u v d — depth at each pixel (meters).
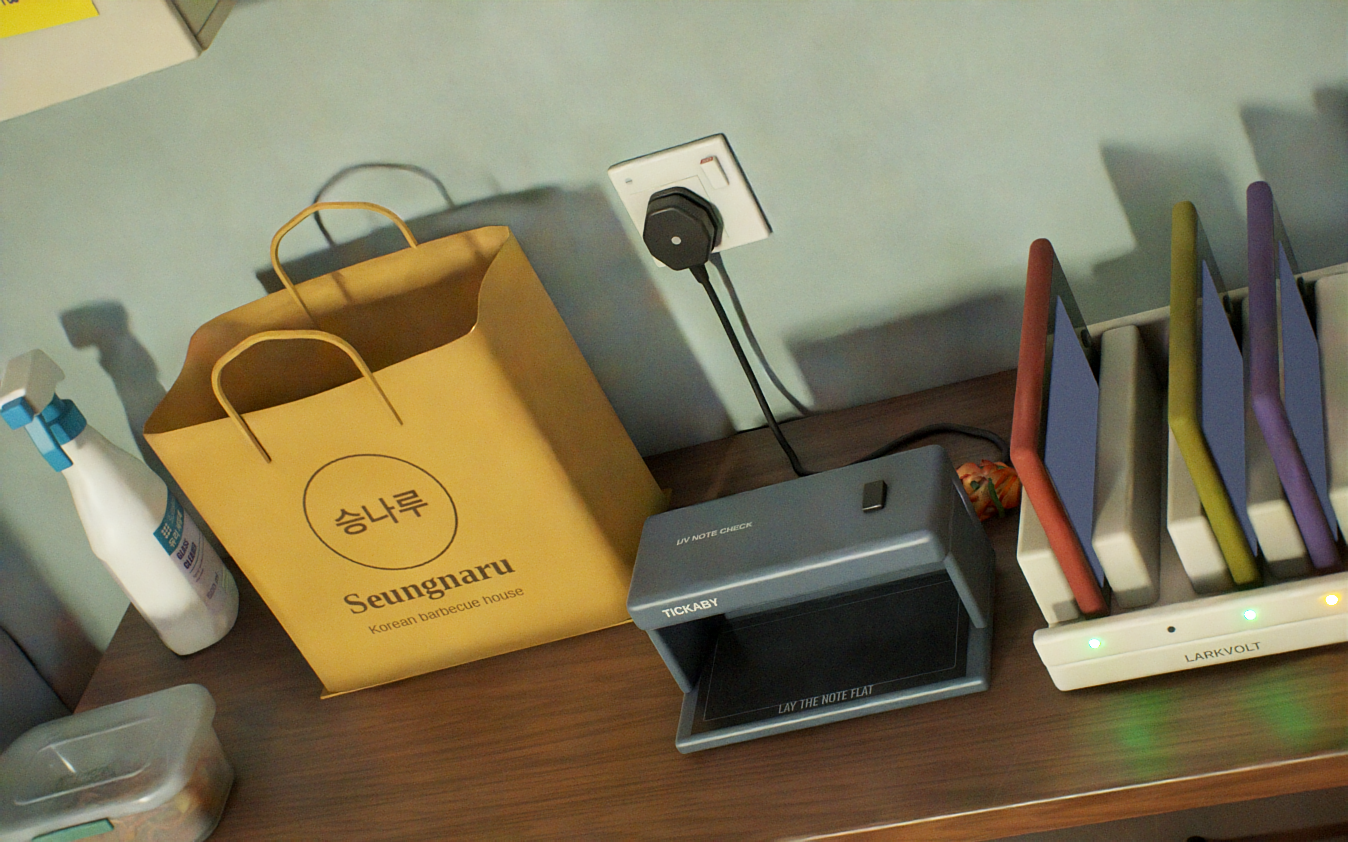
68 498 1.916
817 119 1.571
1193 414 1.275
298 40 1.600
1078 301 1.630
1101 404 1.453
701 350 1.712
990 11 1.500
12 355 1.826
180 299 1.763
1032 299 1.412
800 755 1.450
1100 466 1.406
